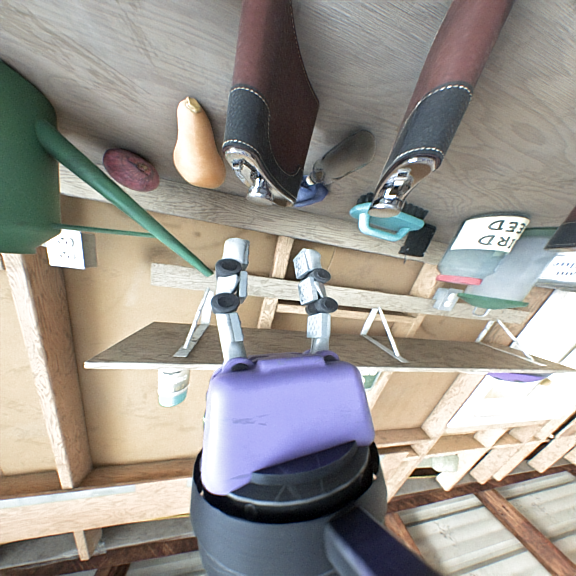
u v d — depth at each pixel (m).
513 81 0.123
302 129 0.154
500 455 1.458
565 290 0.570
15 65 0.166
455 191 0.266
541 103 0.134
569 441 1.606
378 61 0.123
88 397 0.658
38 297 0.451
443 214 0.352
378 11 0.100
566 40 0.100
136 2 0.111
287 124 0.138
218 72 0.146
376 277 0.687
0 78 0.163
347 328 0.754
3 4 0.122
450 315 0.685
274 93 0.113
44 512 0.699
